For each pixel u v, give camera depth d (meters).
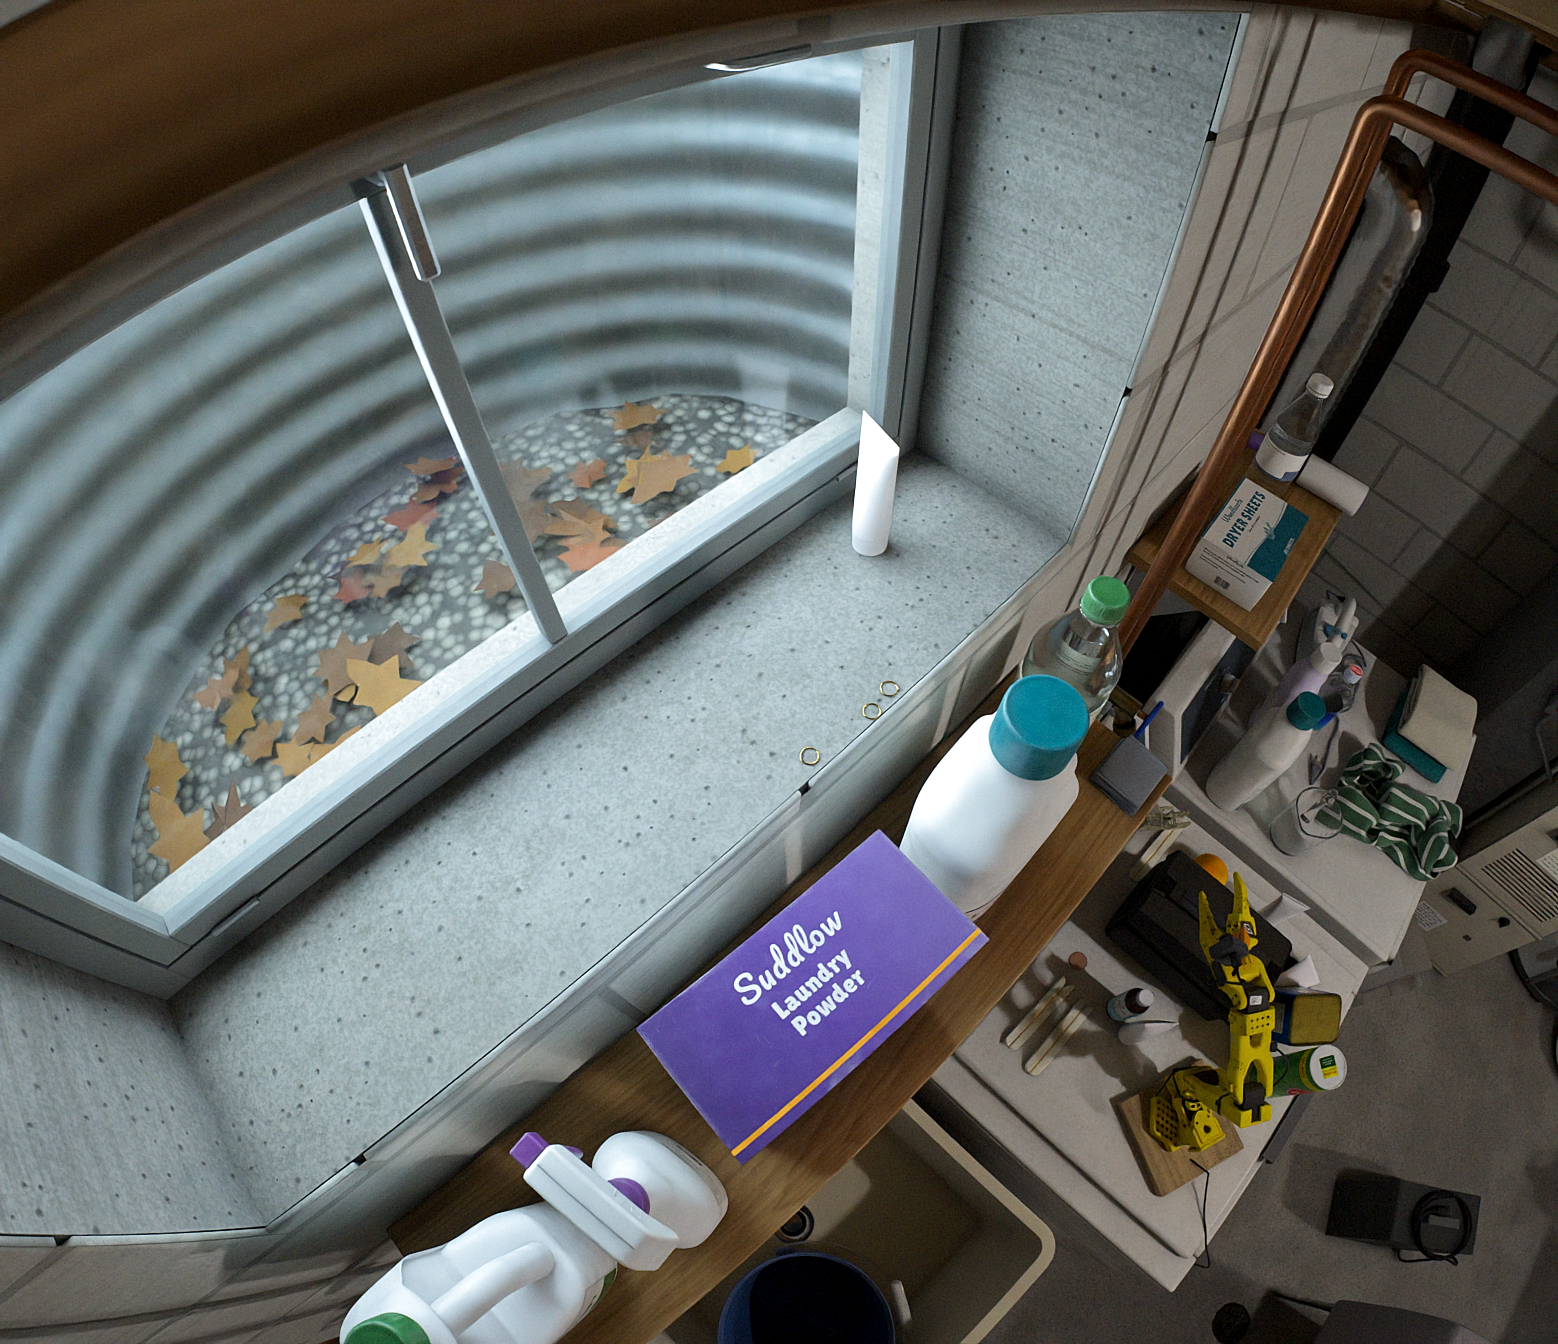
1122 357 0.512
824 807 0.589
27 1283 0.195
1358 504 0.900
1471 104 1.061
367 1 0.083
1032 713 0.439
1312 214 0.641
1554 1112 1.495
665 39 0.121
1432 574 1.909
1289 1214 1.503
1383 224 0.743
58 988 0.331
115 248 0.080
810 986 0.398
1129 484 0.689
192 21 0.068
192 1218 0.301
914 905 0.423
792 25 0.151
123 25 0.061
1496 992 1.759
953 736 0.751
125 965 0.390
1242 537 0.824
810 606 0.637
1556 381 1.322
